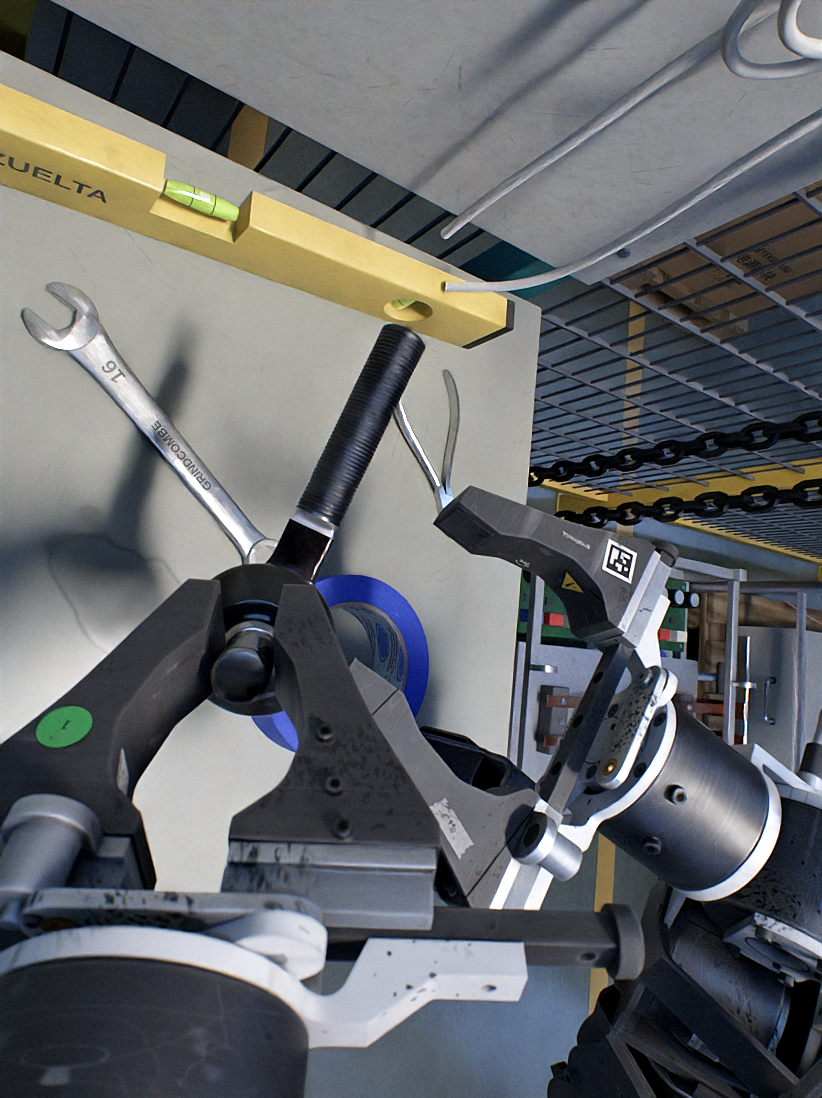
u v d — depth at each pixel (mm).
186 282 425
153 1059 96
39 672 368
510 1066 1674
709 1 309
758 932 249
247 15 340
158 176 367
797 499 454
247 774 428
